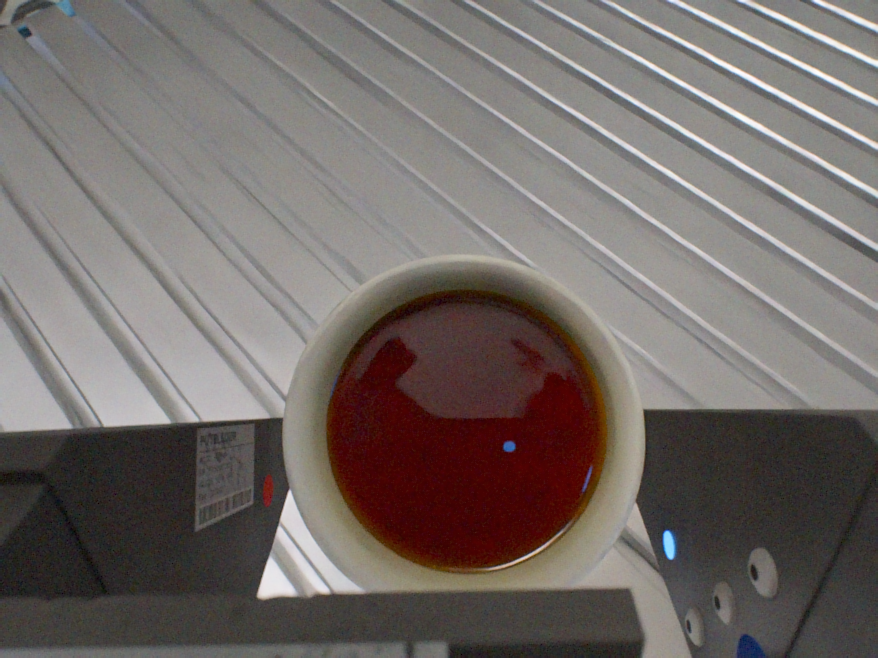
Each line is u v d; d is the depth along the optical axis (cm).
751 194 32.6
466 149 35.0
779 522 7.6
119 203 33.4
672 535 11.4
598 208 32.4
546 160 35.4
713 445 9.5
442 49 39.5
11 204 33.6
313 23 41.2
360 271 30.7
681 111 36.0
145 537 7.8
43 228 34.2
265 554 12.6
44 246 32.1
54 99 37.9
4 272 31.2
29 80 38.9
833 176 33.6
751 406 26.5
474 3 42.0
